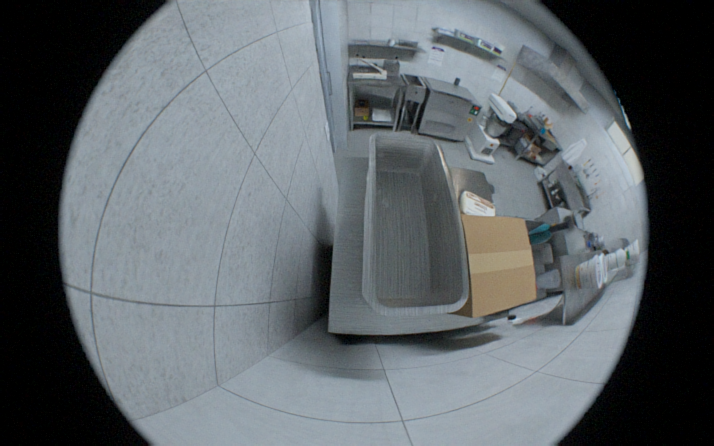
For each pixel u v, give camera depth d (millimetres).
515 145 2298
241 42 139
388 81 1660
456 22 834
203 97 132
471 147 2298
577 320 184
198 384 113
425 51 1339
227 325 221
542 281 817
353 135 2477
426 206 388
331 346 491
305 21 304
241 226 283
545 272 859
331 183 1252
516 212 1986
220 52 114
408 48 1339
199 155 161
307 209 706
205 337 163
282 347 418
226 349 202
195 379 112
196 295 165
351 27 1226
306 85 501
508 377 163
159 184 106
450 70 1639
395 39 1357
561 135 1429
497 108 1507
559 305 446
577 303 232
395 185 423
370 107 2475
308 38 384
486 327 561
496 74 1367
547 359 139
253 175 308
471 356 321
